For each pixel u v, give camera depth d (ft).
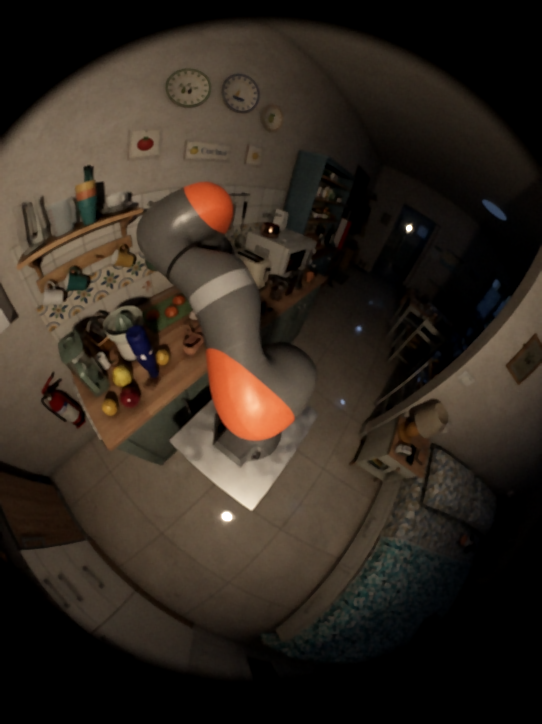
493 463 2.046
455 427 2.846
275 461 2.072
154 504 3.128
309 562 2.707
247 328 1.062
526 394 1.203
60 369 2.228
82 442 3.304
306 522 3.468
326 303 9.331
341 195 5.263
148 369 2.118
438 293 10.777
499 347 1.614
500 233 3.706
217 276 1.012
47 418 2.174
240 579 2.266
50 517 1.208
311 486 4.114
